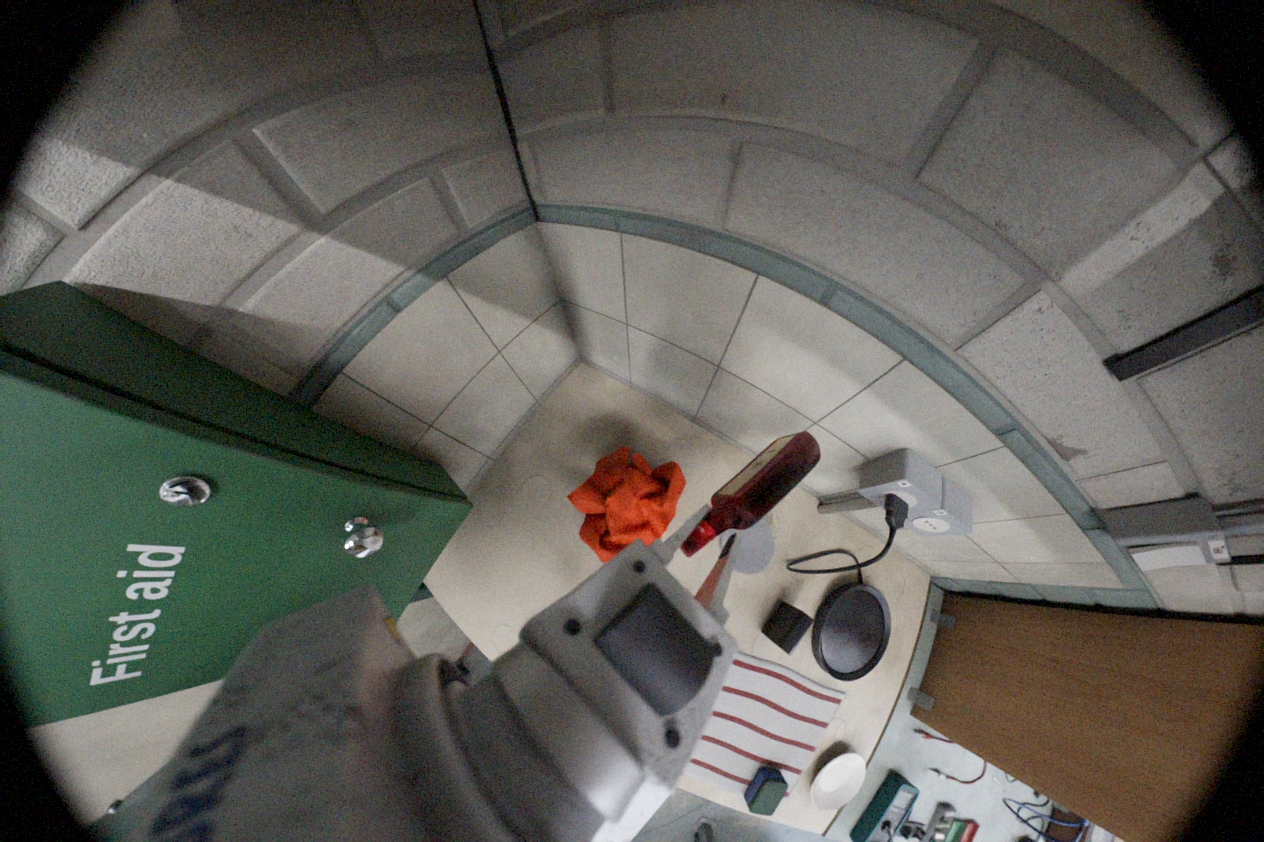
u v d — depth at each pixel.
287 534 0.077
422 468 0.237
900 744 0.169
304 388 0.111
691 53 0.053
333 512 0.108
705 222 0.152
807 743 0.195
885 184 0.065
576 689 0.050
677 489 0.306
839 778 0.152
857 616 0.264
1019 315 0.052
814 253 0.122
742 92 0.063
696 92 0.072
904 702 0.207
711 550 0.346
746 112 0.072
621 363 0.410
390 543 0.167
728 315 0.209
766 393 0.263
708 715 0.055
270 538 0.067
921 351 0.116
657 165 0.125
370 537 0.122
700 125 0.090
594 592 0.079
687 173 0.122
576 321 0.373
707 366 0.290
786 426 0.285
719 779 0.184
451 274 0.181
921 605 0.264
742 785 0.175
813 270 0.134
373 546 0.126
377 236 0.109
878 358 0.141
